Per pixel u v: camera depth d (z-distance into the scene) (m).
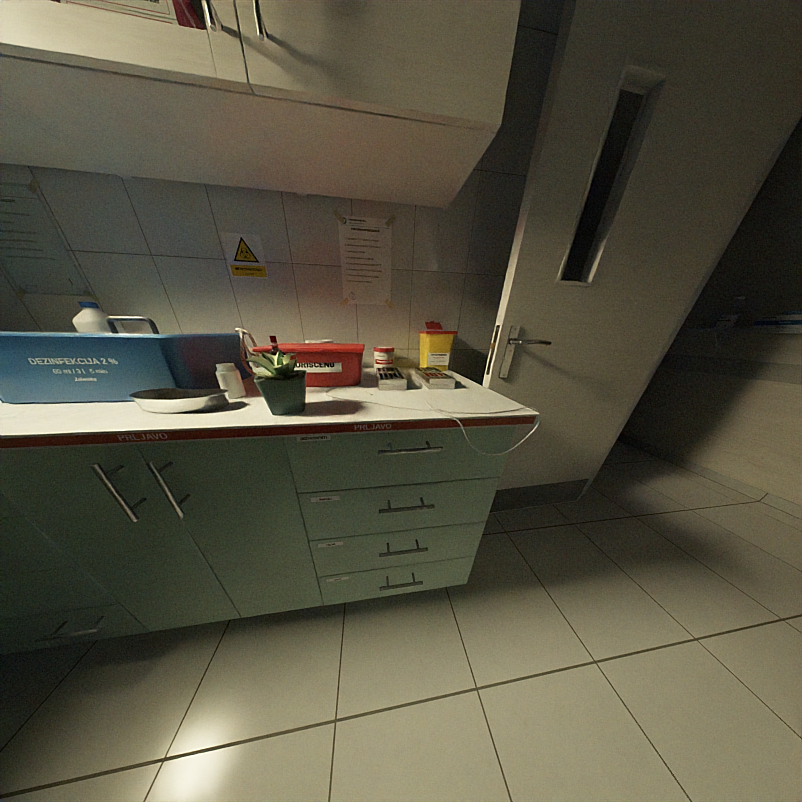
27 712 0.540
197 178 0.589
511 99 0.635
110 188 0.603
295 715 0.543
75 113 0.414
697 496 1.311
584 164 0.555
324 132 0.445
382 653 0.650
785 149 1.173
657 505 1.235
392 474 0.484
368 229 0.719
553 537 1.030
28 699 0.559
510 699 0.572
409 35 0.361
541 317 0.717
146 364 0.417
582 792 0.458
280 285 0.755
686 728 0.535
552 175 0.553
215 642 0.666
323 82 0.370
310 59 0.357
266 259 0.719
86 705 0.552
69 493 0.397
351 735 0.517
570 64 0.472
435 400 0.488
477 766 0.483
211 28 0.315
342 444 0.430
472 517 0.593
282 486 0.457
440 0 0.350
